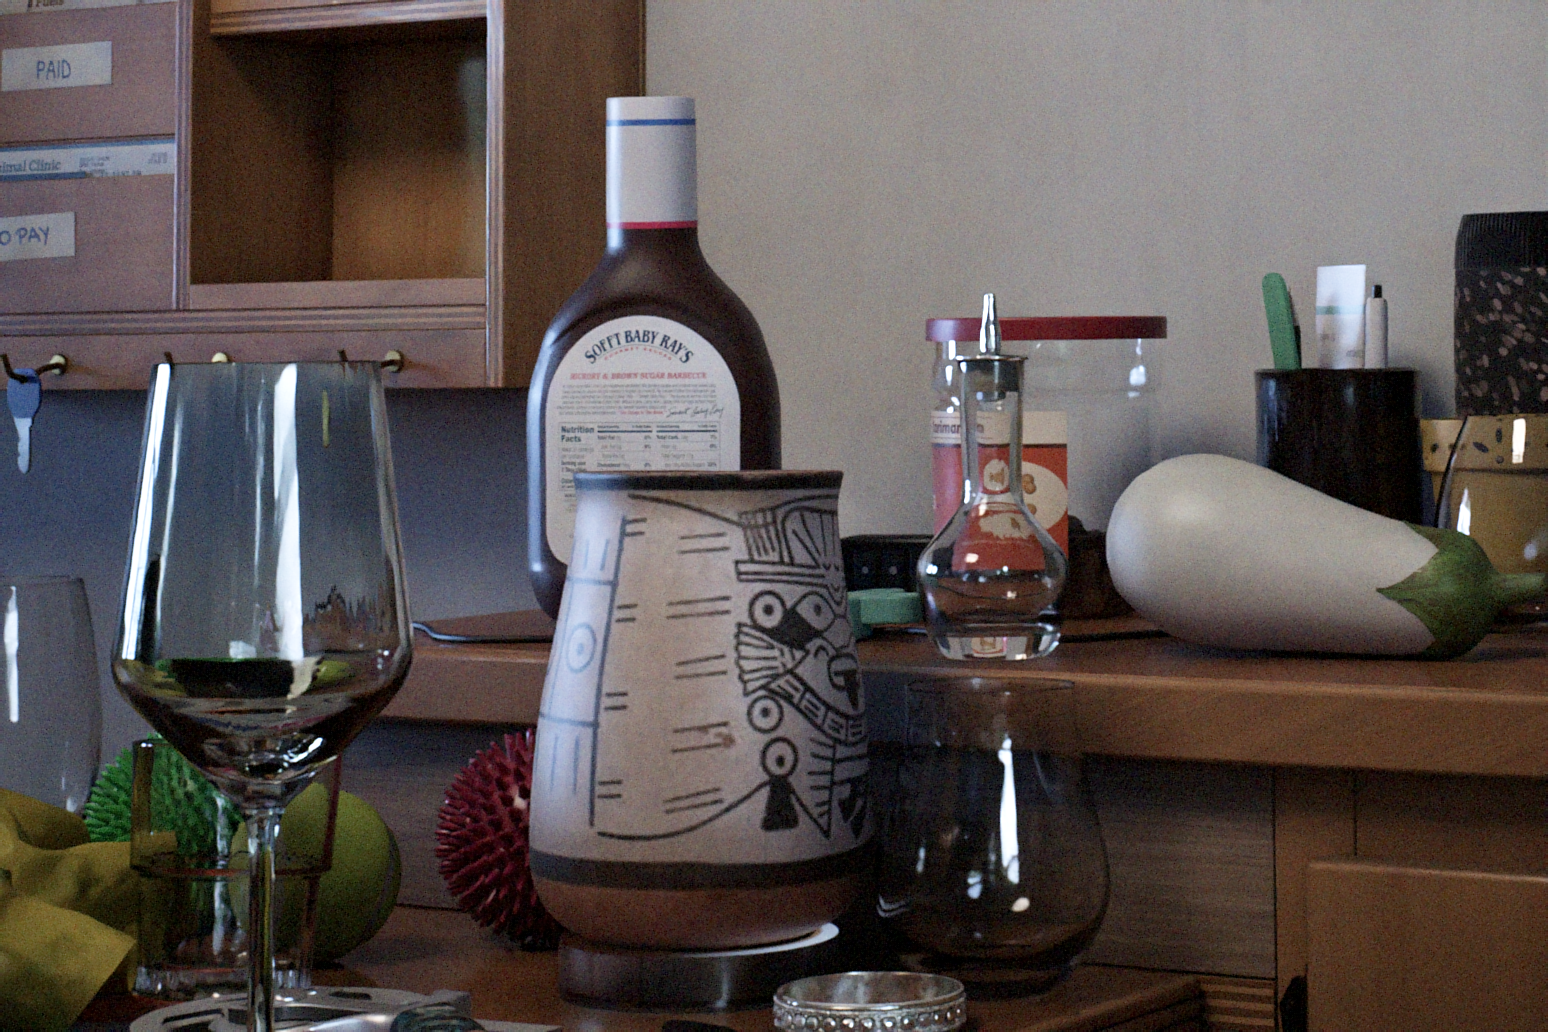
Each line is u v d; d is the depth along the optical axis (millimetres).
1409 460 1635
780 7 1908
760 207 1905
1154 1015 1316
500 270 1838
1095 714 1356
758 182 1907
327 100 2043
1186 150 1782
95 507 2123
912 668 1407
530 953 1416
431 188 2008
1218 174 1772
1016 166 1829
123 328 1963
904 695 1398
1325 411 1623
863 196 1874
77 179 1993
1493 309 1615
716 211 1919
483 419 1986
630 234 1635
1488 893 1275
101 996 1316
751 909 1284
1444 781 1307
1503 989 1269
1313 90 1750
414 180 2014
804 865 1293
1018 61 1833
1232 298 1763
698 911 1279
